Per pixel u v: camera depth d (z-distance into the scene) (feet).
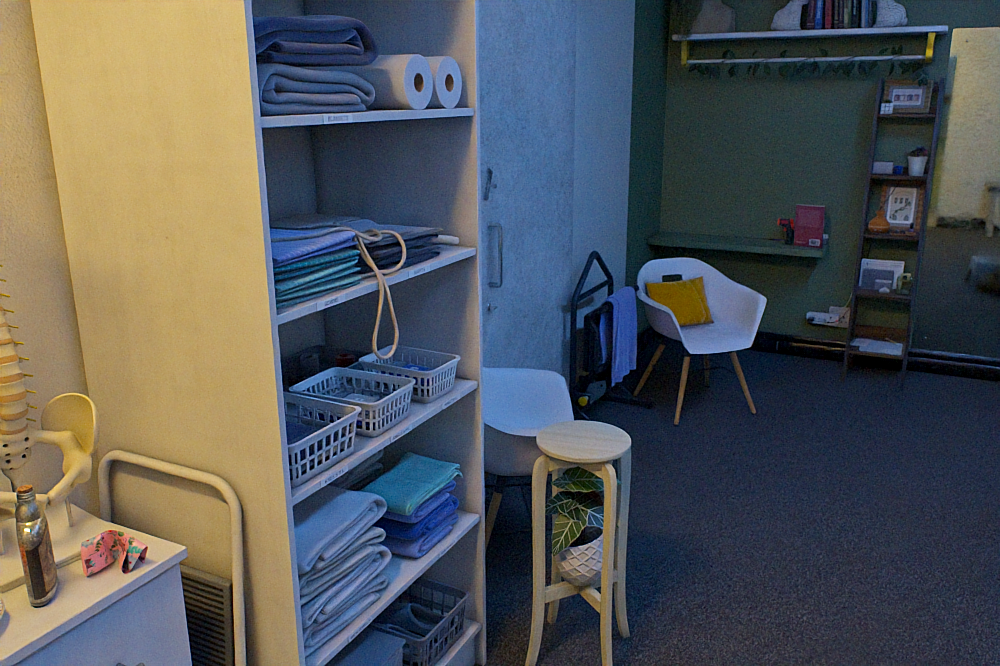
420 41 6.882
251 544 5.485
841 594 9.386
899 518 11.033
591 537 8.306
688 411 14.734
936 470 12.409
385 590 6.633
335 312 7.999
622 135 15.526
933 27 14.535
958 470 12.405
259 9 6.853
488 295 10.903
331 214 7.733
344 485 7.390
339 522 6.041
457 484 7.845
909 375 16.508
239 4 4.456
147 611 4.942
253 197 4.743
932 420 14.272
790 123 16.720
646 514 11.176
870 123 16.074
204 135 4.795
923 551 10.245
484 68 10.094
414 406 6.853
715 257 18.062
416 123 7.089
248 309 4.976
